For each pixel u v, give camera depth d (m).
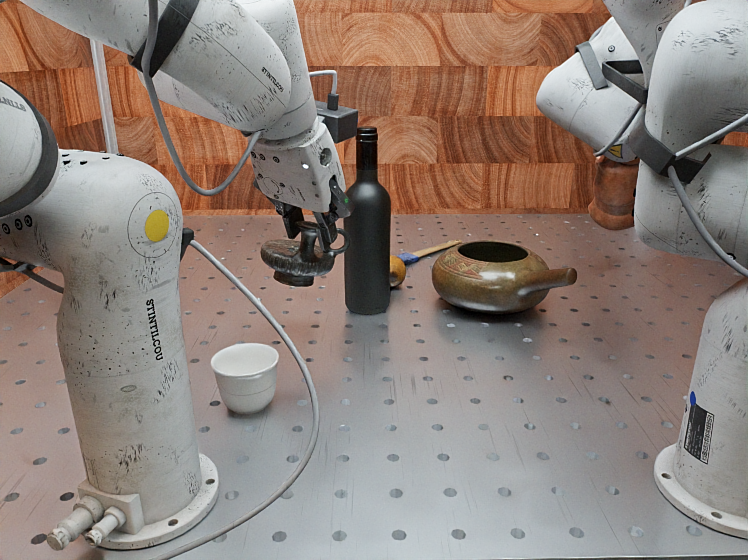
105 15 0.392
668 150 0.451
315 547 0.497
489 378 0.752
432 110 1.412
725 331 0.485
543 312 0.941
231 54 0.436
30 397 0.711
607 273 1.105
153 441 0.484
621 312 0.941
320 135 0.634
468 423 0.662
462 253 1.035
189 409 0.517
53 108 1.169
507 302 0.881
